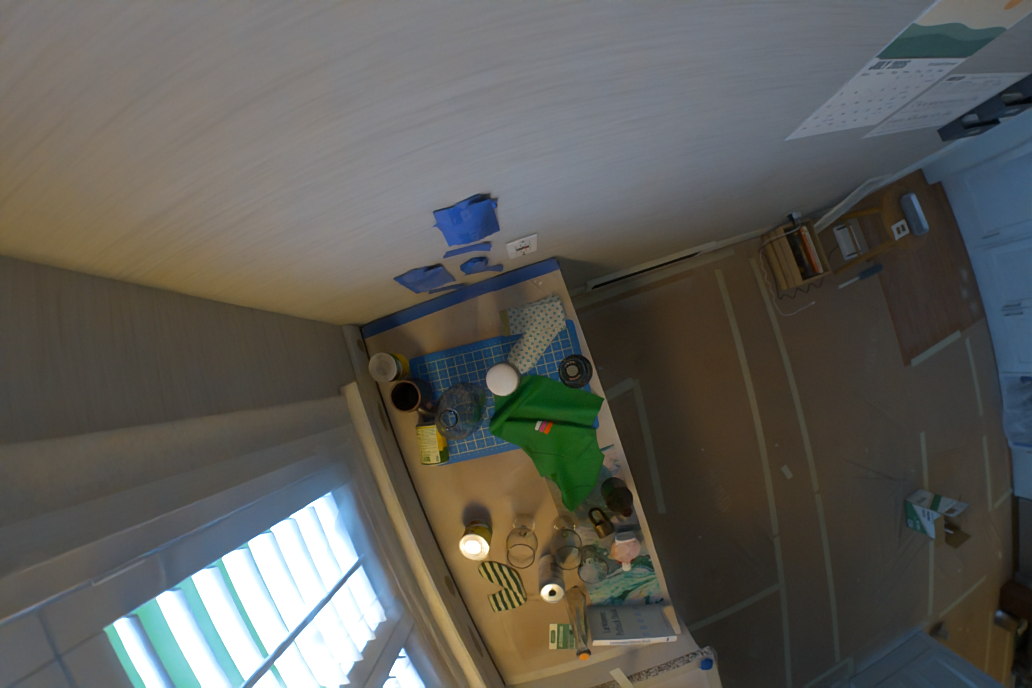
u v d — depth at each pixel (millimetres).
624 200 751
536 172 518
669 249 1487
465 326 1010
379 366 906
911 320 1797
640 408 1778
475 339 1008
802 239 1635
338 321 889
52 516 182
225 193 301
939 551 1711
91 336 277
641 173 633
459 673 751
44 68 108
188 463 354
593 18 260
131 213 252
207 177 269
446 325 1010
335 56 218
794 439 1766
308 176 339
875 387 1775
